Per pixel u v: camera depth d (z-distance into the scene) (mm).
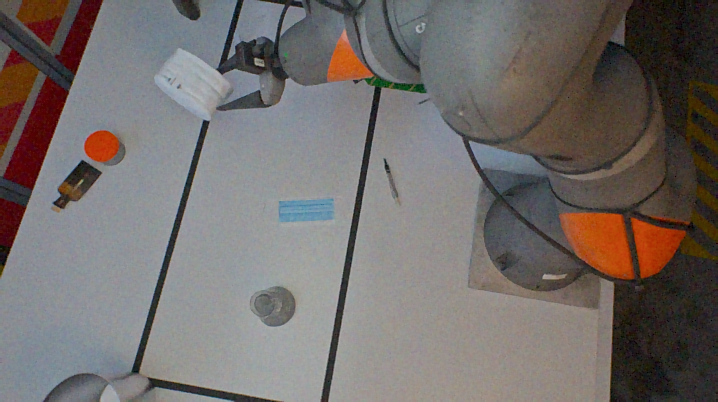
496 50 319
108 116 1124
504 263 1006
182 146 1105
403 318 1006
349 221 1060
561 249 647
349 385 972
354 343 993
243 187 1080
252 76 1151
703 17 2185
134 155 1099
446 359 986
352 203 1071
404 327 1002
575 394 969
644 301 1857
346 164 1094
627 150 463
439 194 1077
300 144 1107
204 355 986
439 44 346
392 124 1120
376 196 1075
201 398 965
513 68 321
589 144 430
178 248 1044
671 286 1872
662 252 603
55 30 1411
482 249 1026
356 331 999
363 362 984
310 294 1019
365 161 1096
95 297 1016
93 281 1025
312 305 1013
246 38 1178
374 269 1033
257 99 811
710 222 1938
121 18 1192
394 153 1102
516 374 978
